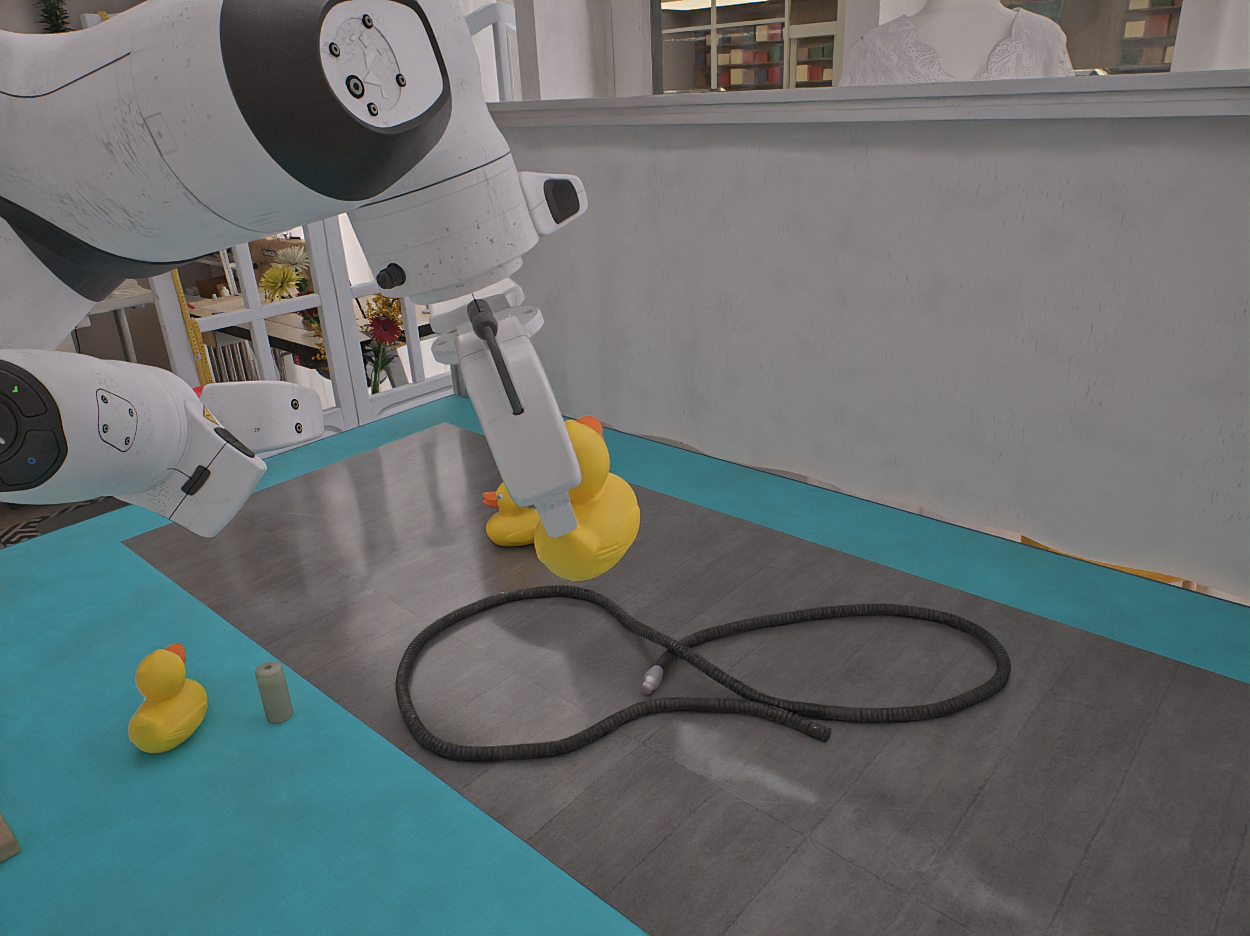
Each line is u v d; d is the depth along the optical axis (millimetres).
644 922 644
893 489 1253
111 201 344
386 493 1367
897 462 1235
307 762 819
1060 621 967
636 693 887
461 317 501
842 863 683
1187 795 729
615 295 1474
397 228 411
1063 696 851
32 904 686
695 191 1304
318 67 306
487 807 755
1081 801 729
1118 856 677
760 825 722
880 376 1203
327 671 947
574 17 2580
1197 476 989
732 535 1185
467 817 747
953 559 1101
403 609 1054
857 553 1126
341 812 759
